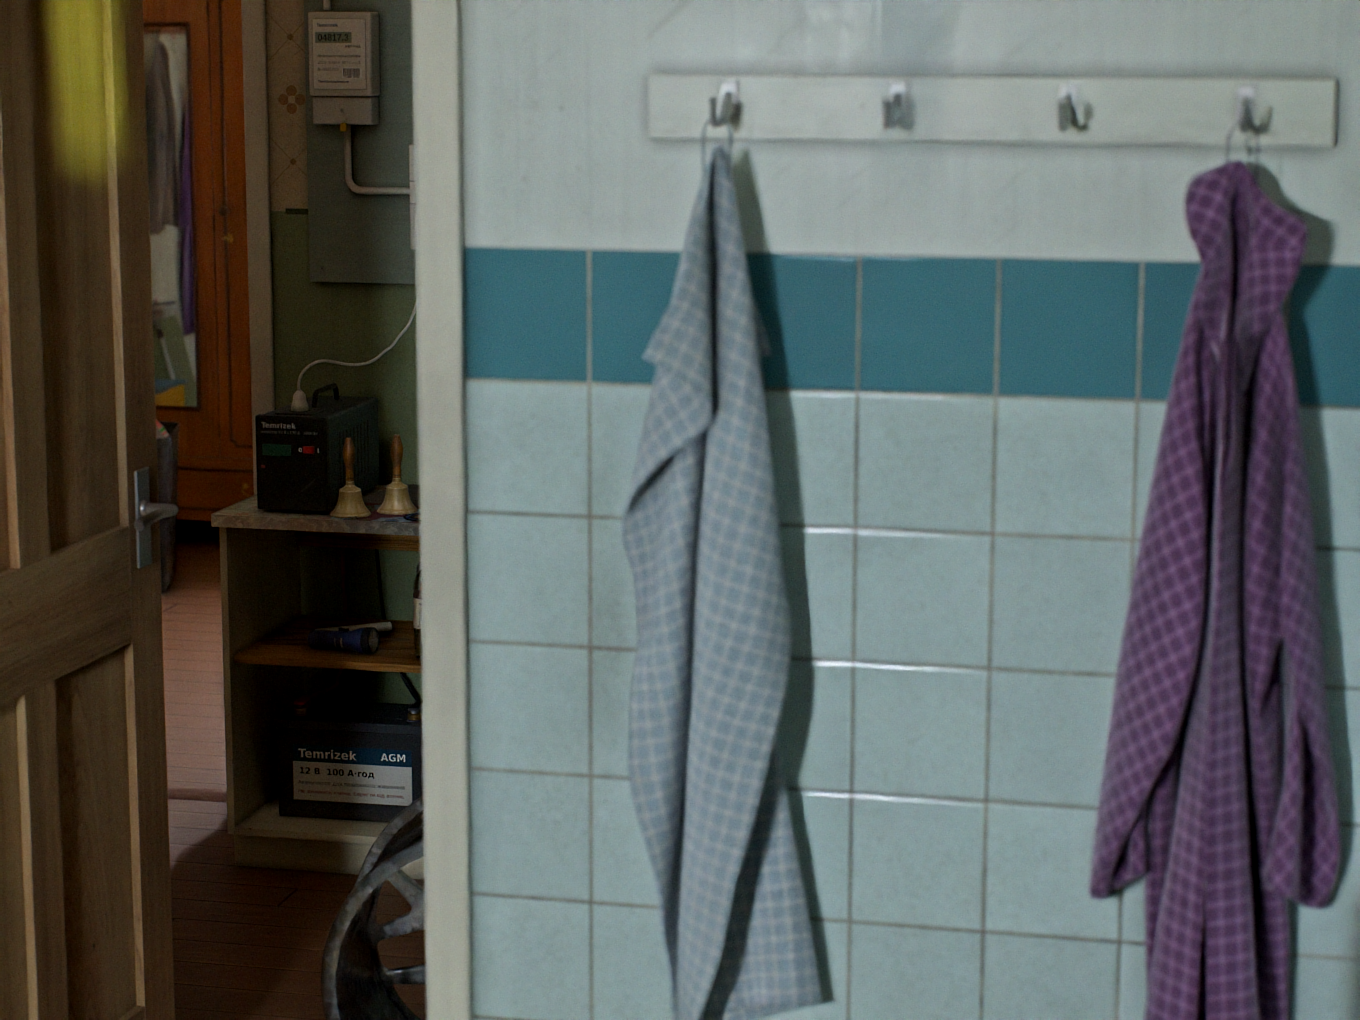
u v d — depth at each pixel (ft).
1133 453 9.296
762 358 9.526
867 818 9.733
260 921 17.278
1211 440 9.009
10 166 11.848
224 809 19.764
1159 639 8.978
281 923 17.240
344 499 17.757
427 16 9.532
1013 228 9.254
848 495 9.543
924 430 9.443
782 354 9.508
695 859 9.504
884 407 9.460
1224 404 8.712
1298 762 9.020
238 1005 15.786
